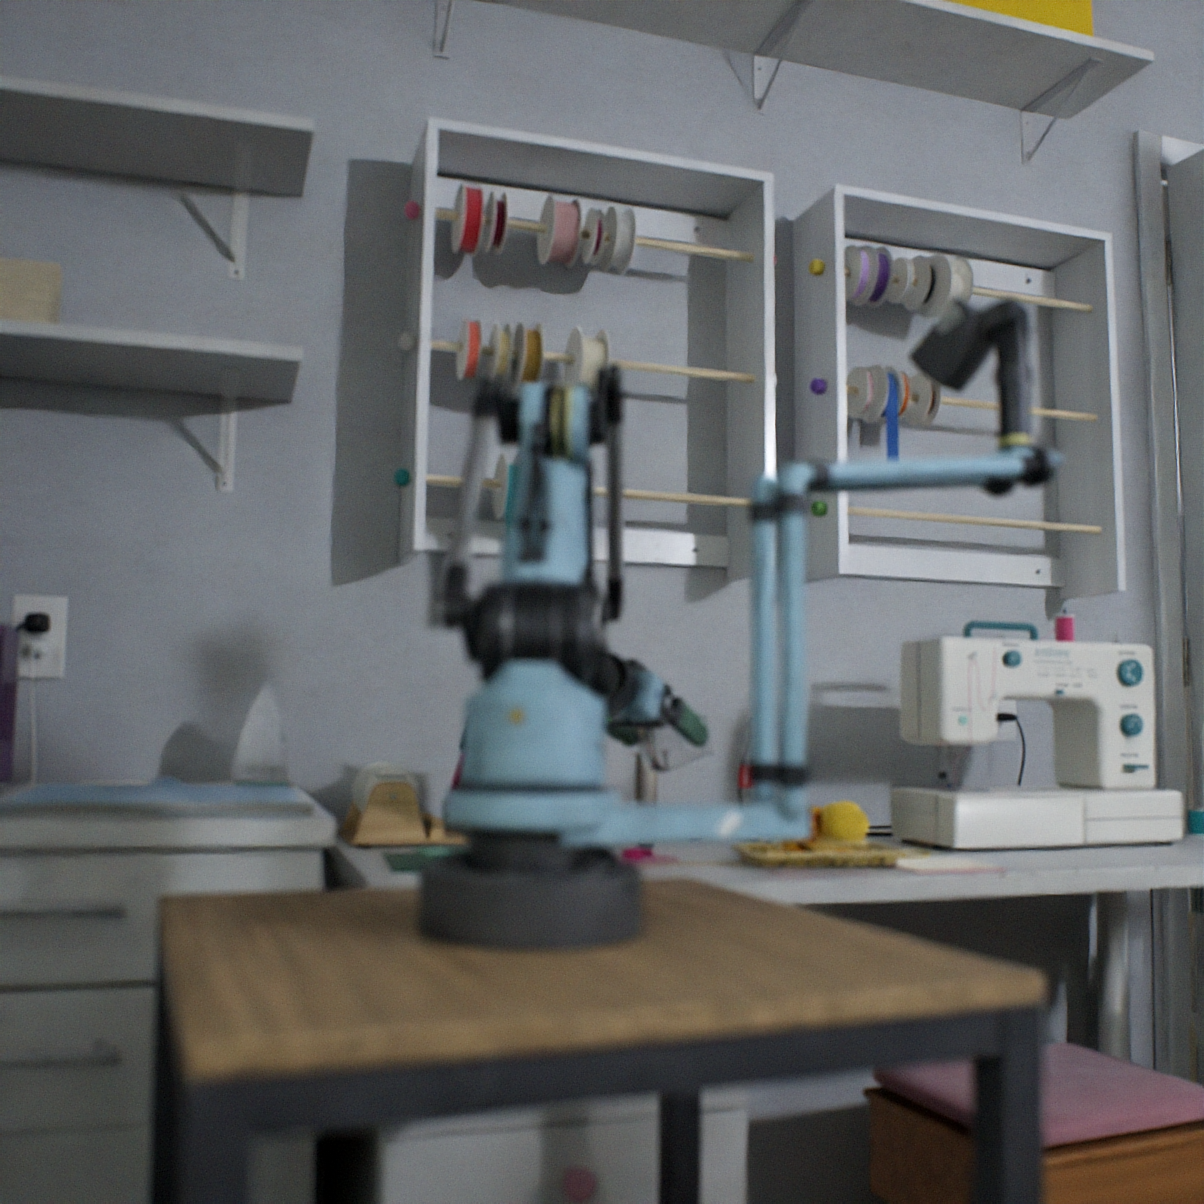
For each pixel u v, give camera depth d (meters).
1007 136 2.220
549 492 0.935
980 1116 0.708
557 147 1.780
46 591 1.647
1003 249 2.128
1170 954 2.136
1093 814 1.638
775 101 2.075
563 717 0.816
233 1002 0.613
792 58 2.080
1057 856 1.535
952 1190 1.468
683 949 0.784
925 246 2.124
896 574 2.039
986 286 2.154
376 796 1.551
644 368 1.831
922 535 2.078
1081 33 2.031
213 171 1.718
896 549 2.044
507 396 1.021
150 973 1.089
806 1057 0.646
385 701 1.774
